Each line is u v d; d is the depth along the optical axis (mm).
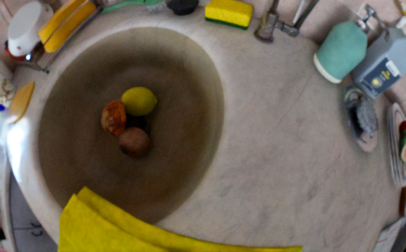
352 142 163
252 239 131
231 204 150
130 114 354
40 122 213
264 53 226
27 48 255
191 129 354
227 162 168
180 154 339
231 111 194
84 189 190
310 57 226
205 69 279
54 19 191
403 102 135
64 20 210
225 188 157
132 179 323
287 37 246
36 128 200
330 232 117
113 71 382
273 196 149
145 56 372
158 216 178
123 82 406
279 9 225
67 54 264
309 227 127
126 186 309
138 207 254
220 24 257
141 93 332
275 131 178
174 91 394
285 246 122
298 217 136
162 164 336
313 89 200
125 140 286
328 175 151
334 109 186
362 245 79
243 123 184
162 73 398
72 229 125
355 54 125
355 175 143
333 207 132
